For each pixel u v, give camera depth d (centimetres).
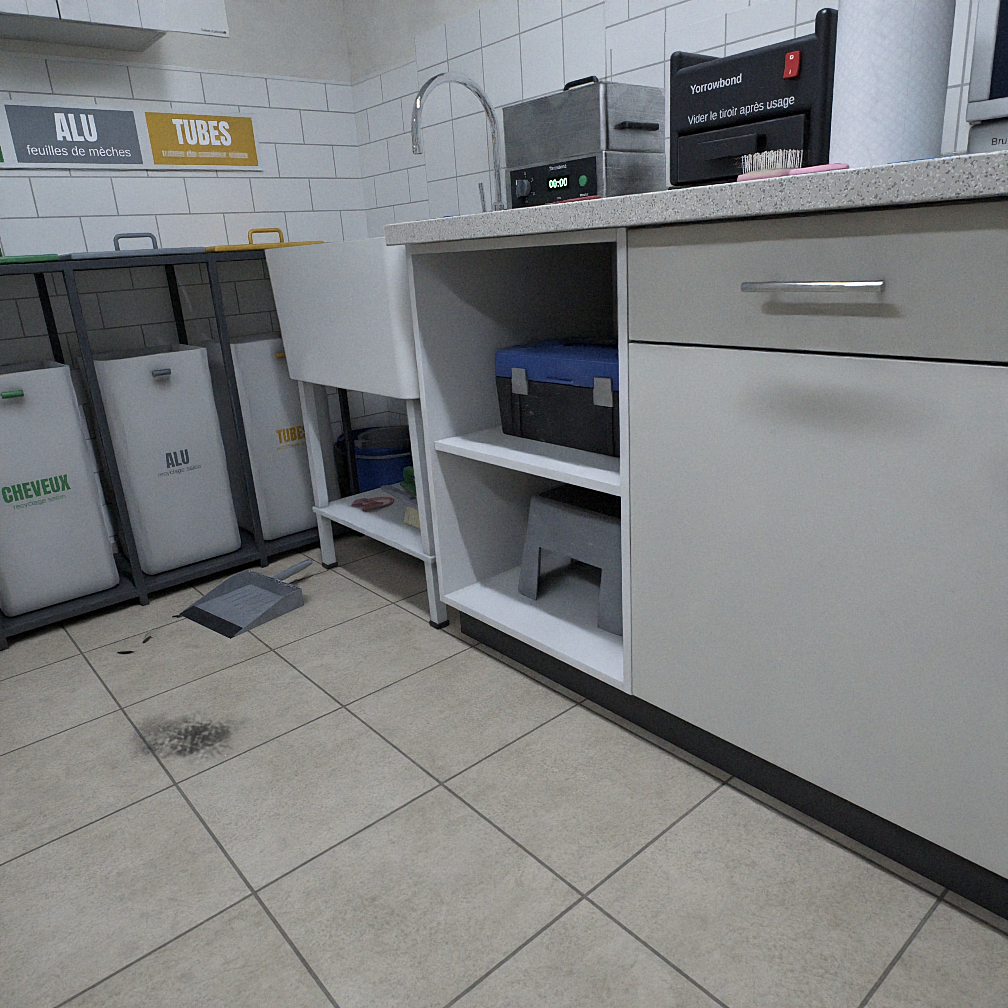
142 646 182.1
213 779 133.0
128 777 135.0
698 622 116.2
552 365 145.2
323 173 249.5
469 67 206.2
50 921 105.5
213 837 119.4
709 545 110.9
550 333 176.0
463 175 219.0
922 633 90.2
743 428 101.7
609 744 135.6
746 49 148.0
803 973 91.3
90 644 184.8
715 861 108.6
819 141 101.1
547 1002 89.8
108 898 108.9
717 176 113.4
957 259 77.6
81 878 112.8
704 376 104.3
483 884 107.3
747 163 98.0
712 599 113.0
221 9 219.7
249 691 159.9
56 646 184.8
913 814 97.0
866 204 78.7
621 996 90.0
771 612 105.7
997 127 93.2
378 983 93.6
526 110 143.8
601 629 151.5
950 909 98.4
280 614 193.2
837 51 90.5
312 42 238.8
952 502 83.9
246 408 217.4
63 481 189.8
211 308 235.0
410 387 162.0
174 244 224.4
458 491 167.6
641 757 131.6
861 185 78.5
